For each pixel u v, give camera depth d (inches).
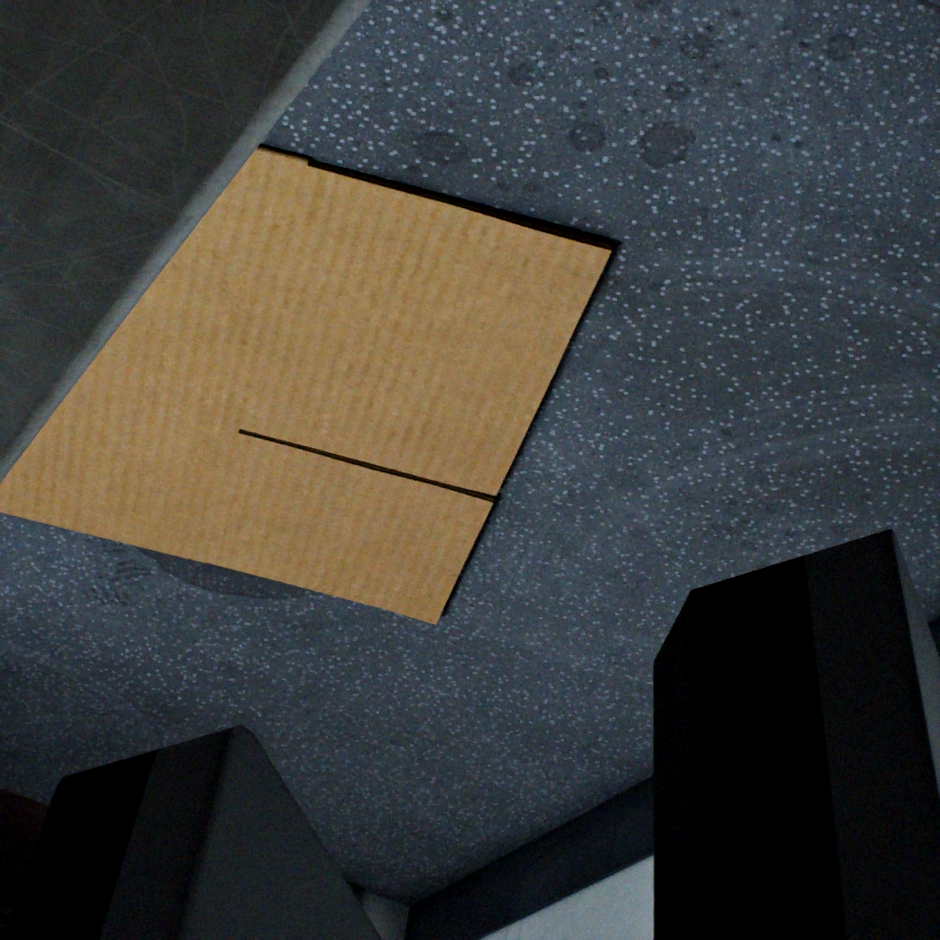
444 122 63.32
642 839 97.00
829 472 75.57
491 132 63.37
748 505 78.17
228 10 7.99
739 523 79.28
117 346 75.33
